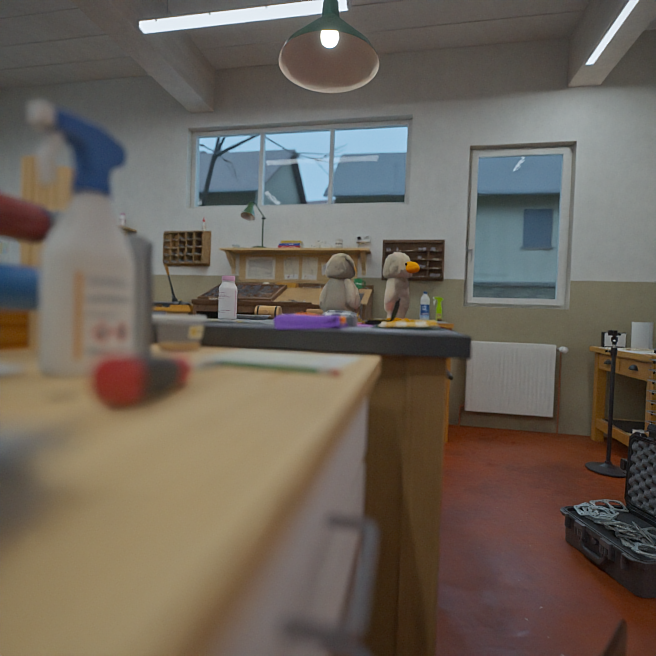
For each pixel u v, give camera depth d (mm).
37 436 124
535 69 3442
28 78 4272
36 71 4139
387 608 746
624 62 3312
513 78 3477
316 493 270
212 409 264
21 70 4131
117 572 98
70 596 89
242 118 3959
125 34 2926
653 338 3305
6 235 471
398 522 739
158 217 4152
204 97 3824
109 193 403
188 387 338
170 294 4141
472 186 3604
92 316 380
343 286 1623
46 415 236
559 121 3413
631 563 1399
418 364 716
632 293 3329
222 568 104
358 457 507
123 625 81
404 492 725
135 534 114
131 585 93
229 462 172
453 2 3055
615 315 3356
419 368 716
